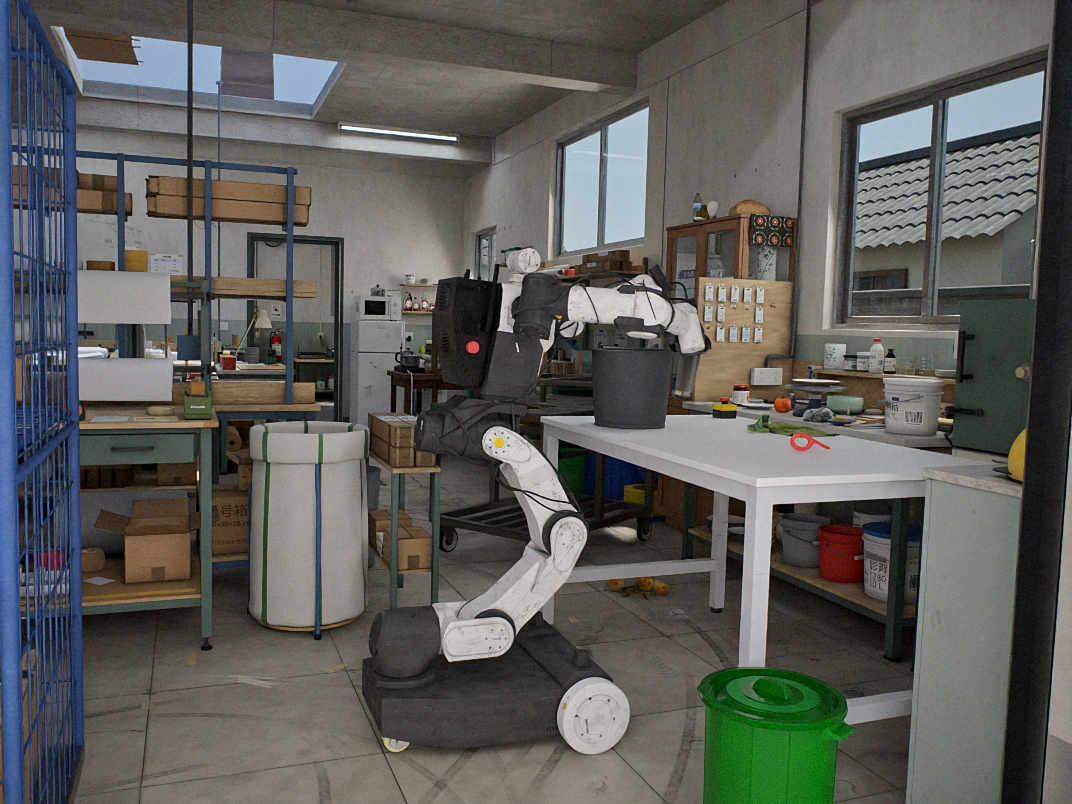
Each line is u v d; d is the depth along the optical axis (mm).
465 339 2400
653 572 3568
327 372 13707
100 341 9100
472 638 2477
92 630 3285
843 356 4200
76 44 6887
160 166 9186
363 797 2178
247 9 5415
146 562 3209
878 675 3053
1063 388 1620
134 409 3393
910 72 3956
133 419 3058
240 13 5403
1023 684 1682
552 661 2585
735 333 4538
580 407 4433
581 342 7281
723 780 1852
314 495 3259
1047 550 1651
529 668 2585
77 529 1968
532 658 2664
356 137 8900
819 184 4532
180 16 5286
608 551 4673
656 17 5602
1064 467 1565
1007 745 1681
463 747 2364
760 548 2109
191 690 2778
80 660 1993
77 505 1965
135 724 2534
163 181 3561
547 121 7952
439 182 10239
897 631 3181
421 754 2406
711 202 4855
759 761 1797
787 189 4775
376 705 2424
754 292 4572
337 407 10121
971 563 1881
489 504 4823
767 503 2105
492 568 4284
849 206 4470
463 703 2354
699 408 4340
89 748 2384
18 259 8797
